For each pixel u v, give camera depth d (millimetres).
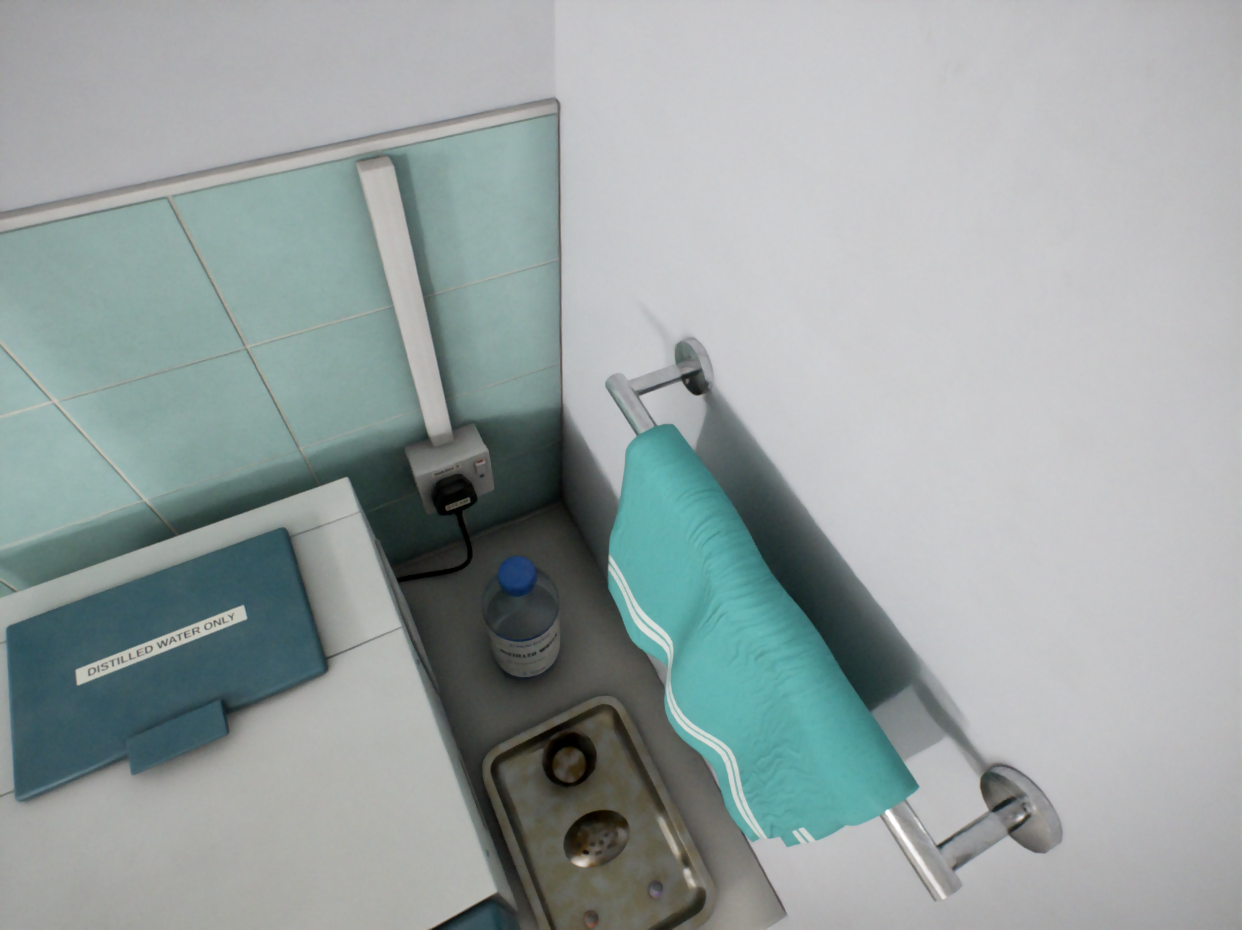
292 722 586
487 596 839
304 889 522
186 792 553
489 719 897
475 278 678
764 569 419
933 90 270
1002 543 318
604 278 628
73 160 463
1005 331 278
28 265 489
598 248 616
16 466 604
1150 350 232
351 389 713
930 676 402
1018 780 357
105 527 702
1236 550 229
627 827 832
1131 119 213
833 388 389
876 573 414
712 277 462
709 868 819
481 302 704
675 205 473
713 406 526
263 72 475
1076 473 272
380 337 679
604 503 884
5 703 581
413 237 613
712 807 855
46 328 527
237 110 485
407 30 496
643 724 905
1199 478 232
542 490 1031
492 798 824
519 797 845
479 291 693
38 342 533
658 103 447
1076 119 227
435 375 729
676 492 446
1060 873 361
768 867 802
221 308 580
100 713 571
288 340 634
